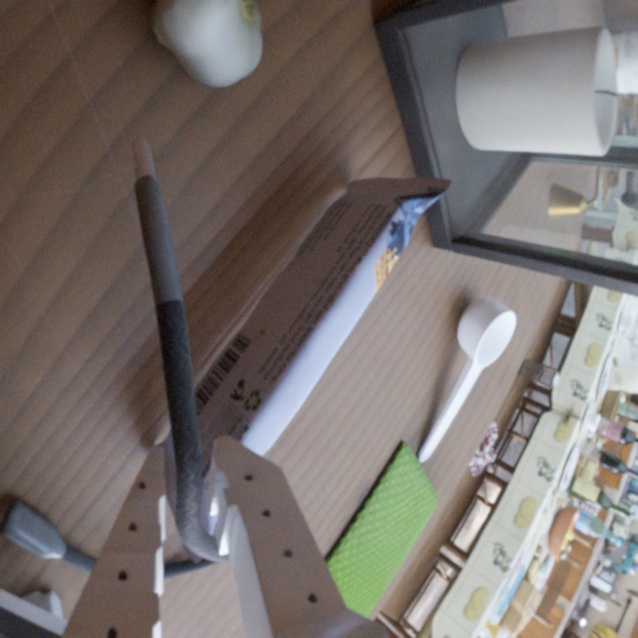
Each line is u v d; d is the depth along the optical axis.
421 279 0.259
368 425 0.256
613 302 1.550
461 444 0.353
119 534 0.071
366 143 0.205
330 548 0.261
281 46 0.163
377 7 0.190
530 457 1.386
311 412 0.221
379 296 0.236
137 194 0.081
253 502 0.087
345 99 0.191
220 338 0.176
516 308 0.370
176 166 0.148
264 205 0.176
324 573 0.075
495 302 0.280
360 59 0.191
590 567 2.610
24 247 0.120
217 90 0.151
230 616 0.216
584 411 1.392
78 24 0.114
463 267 0.289
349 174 0.202
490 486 2.936
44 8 0.106
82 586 0.155
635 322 1.999
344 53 0.184
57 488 0.142
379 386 0.254
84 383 0.142
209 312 0.170
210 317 0.171
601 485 1.964
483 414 0.370
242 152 0.164
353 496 0.263
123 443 0.157
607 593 2.866
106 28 0.120
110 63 0.124
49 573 0.144
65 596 0.150
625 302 1.605
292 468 0.221
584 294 2.081
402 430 0.282
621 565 2.755
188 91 0.144
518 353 0.398
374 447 0.265
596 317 1.559
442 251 0.268
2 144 0.108
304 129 0.180
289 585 0.071
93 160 0.128
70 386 0.139
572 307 3.434
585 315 1.594
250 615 0.076
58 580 0.147
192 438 0.082
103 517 0.156
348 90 0.191
